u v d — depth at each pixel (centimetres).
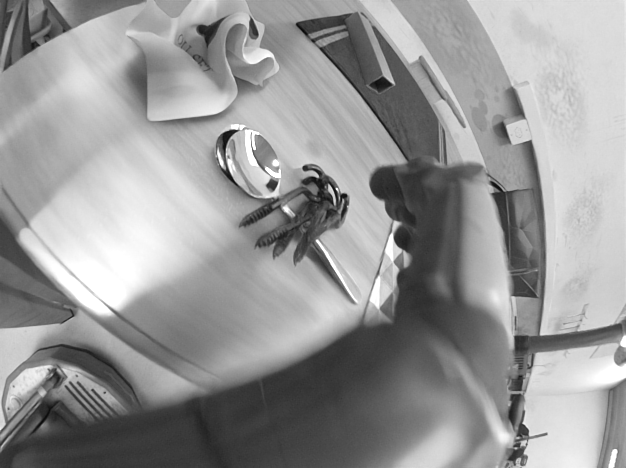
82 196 9.1
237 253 15.4
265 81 19.6
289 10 25.0
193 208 13.8
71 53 7.7
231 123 16.6
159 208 12.3
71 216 8.6
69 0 9.5
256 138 16.3
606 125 34.8
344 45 32.0
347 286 20.8
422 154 42.7
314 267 19.6
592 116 37.4
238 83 17.5
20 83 5.1
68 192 8.5
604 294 75.8
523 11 30.5
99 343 58.3
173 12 13.4
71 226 8.5
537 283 49.2
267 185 17.1
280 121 20.0
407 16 50.5
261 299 15.9
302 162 20.9
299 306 17.9
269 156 17.3
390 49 50.7
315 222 16.7
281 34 22.6
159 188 12.5
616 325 10.2
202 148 14.8
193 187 14.0
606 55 20.0
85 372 38.5
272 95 19.9
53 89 7.2
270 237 13.6
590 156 46.4
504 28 38.4
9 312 9.4
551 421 219.9
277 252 14.8
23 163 6.3
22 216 6.3
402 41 58.0
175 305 12.0
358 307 22.4
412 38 55.8
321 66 26.5
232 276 14.8
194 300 12.8
